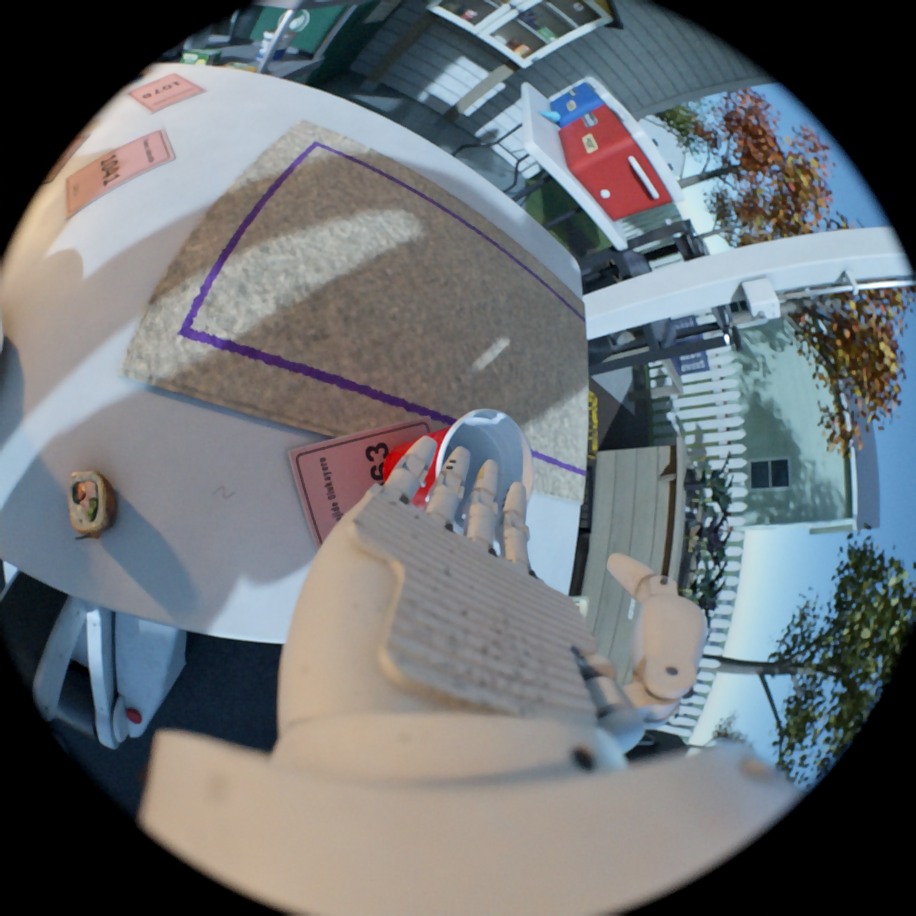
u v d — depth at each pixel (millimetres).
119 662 264
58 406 108
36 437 89
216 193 191
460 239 396
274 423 248
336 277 283
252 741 640
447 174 400
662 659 59
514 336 445
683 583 1913
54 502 102
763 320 594
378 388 309
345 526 74
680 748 1153
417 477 144
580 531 1486
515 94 1196
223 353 216
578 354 560
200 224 185
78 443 126
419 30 588
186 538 190
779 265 486
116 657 263
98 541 132
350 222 292
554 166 722
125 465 159
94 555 127
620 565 123
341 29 426
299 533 255
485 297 415
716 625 1840
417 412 335
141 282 158
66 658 114
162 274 171
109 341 144
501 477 278
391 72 1036
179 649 428
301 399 261
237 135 186
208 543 202
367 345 303
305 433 265
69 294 100
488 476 181
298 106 229
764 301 562
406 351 331
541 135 714
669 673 54
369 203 307
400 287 331
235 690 670
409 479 138
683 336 1582
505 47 658
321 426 271
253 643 755
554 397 494
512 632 57
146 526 167
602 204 876
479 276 412
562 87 1043
